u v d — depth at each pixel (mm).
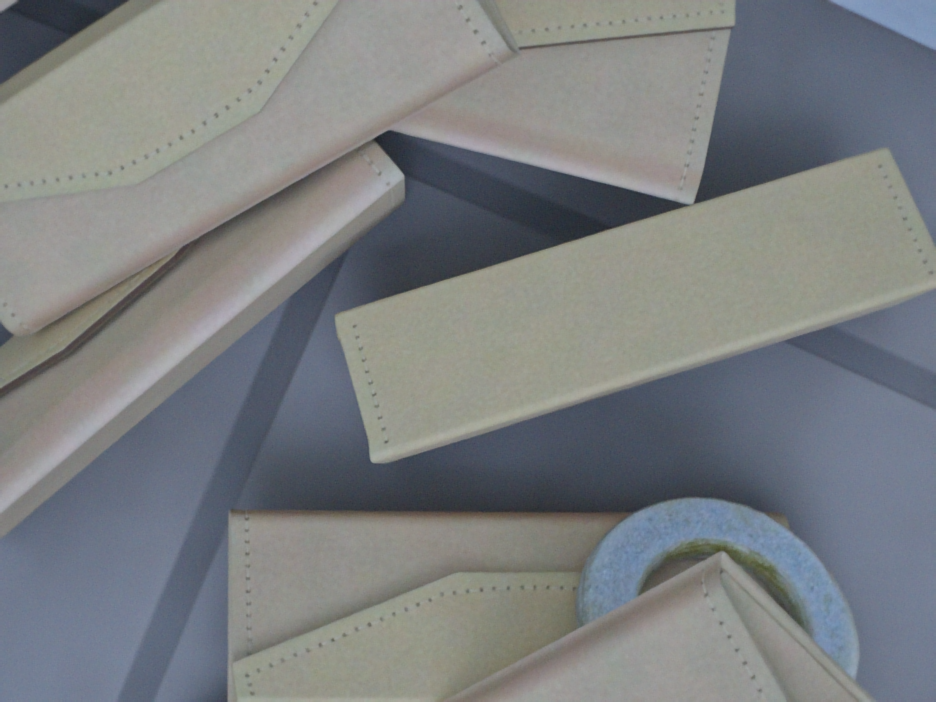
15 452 475
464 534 511
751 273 484
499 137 493
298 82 456
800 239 487
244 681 473
